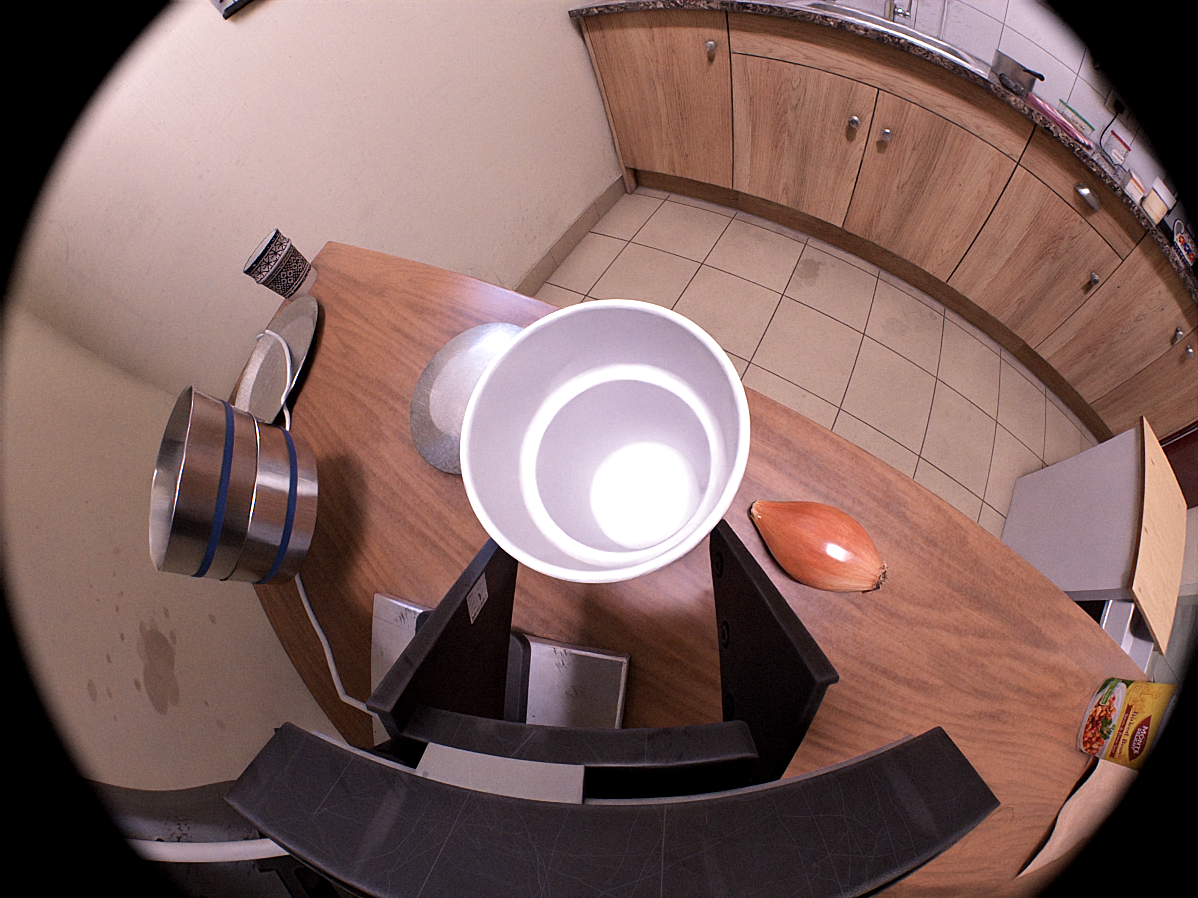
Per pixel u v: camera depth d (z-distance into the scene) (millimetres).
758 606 70
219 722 112
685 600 186
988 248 558
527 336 109
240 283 433
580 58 740
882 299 976
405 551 231
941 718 119
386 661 194
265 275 318
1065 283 384
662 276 1174
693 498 195
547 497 141
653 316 103
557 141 927
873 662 148
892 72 355
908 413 860
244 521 134
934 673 133
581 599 198
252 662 196
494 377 109
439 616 61
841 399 924
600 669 170
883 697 139
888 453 847
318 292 383
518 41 562
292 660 227
